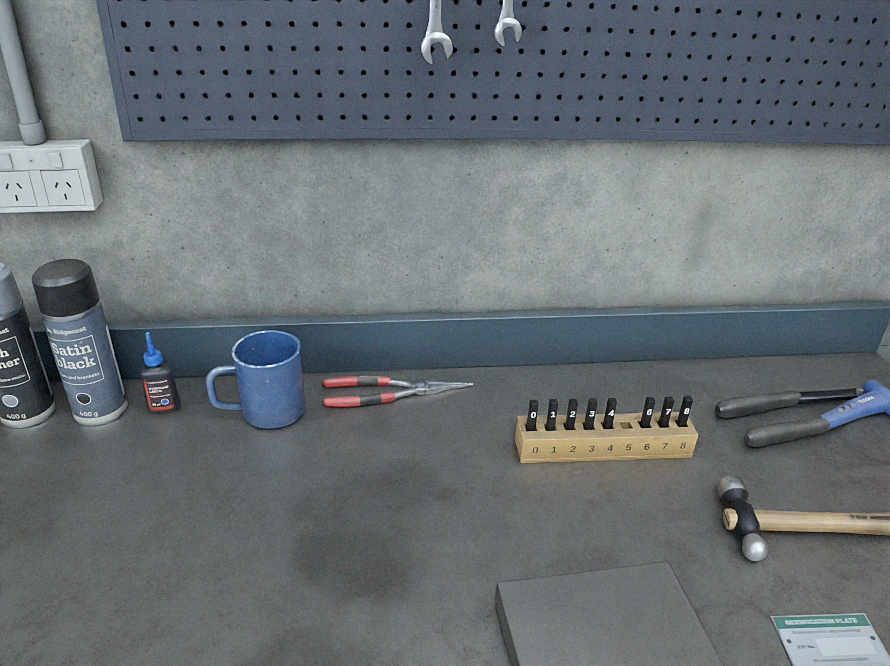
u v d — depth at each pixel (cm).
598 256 93.7
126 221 83.7
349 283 91.7
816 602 65.1
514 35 72.1
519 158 85.2
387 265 90.9
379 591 65.0
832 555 70.1
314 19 72.4
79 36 72.2
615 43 77.1
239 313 92.2
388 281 92.2
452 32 74.6
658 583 63.2
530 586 62.5
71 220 82.8
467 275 93.0
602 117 81.5
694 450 83.7
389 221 87.7
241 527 71.0
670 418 83.1
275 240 87.3
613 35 76.6
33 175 76.2
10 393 79.8
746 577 67.6
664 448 81.3
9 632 59.3
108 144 78.6
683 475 79.9
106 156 79.3
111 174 80.5
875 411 89.5
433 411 88.6
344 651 59.5
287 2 71.2
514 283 94.5
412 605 63.8
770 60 79.9
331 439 83.3
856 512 75.4
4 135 76.6
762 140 85.2
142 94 74.3
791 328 100.0
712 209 91.8
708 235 93.8
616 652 57.0
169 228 84.8
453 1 74.8
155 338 89.1
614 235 92.3
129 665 57.4
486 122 80.3
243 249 87.4
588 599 61.5
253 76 74.7
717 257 95.9
